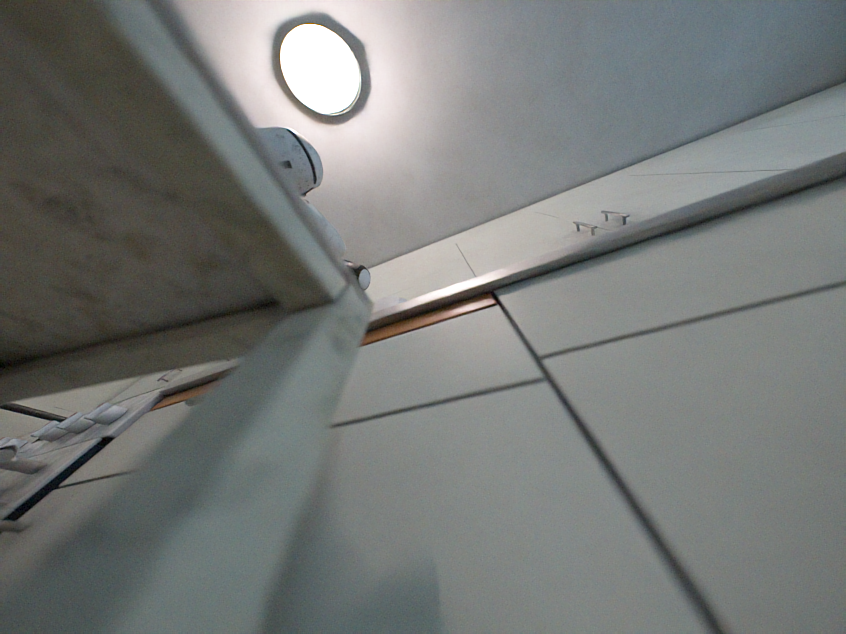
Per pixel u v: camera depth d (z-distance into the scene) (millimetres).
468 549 112
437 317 306
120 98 90
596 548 98
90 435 408
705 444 111
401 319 343
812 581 75
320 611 114
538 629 87
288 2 1018
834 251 168
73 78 86
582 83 1193
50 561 53
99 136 121
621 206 954
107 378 202
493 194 1519
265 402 83
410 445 169
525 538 108
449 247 1428
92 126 119
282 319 150
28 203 141
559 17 1055
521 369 187
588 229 895
